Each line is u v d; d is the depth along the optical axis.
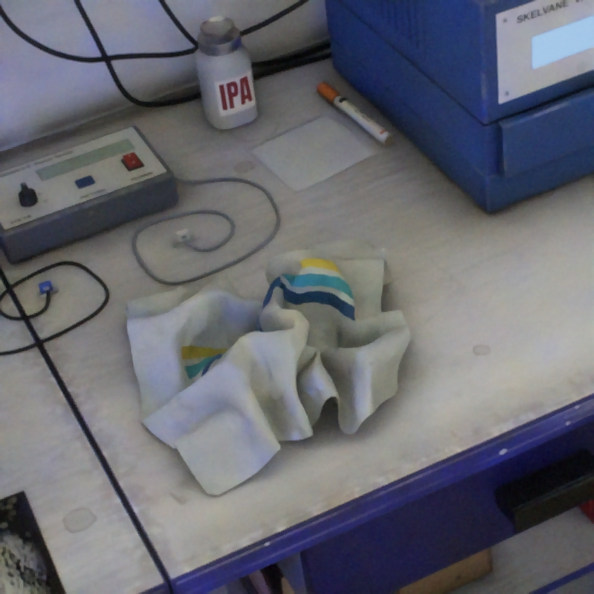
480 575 1.873
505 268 1.338
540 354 1.244
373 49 1.503
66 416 1.250
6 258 1.435
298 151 1.521
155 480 1.180
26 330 1.345
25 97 1.564
